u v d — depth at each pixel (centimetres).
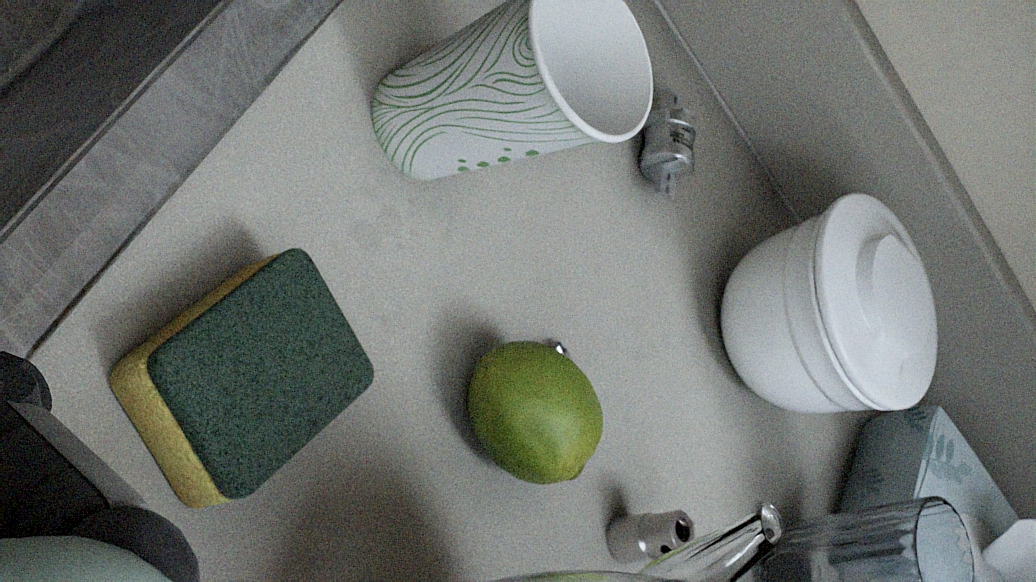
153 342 61.7
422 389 74.2
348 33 75.7
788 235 89.7
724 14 94.7
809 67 94.8
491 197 80.7
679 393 88.9
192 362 60.7
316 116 73.0
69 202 61.8
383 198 75.0
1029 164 95.5
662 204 91.6
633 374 86.2
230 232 67.8
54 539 20.3
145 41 72.1
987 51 91.7
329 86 74.0
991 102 93.8
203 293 66.0
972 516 100.1
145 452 62.2
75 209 61.9
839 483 99.2
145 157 65.0
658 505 85.3
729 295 90.7
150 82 66.1
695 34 96.4
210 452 60.5
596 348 84.3
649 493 85.0
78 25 84.1
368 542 69.7
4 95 80.1
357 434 70.6
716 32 95.7
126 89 66.6
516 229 81.6
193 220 66.4
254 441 62.1
